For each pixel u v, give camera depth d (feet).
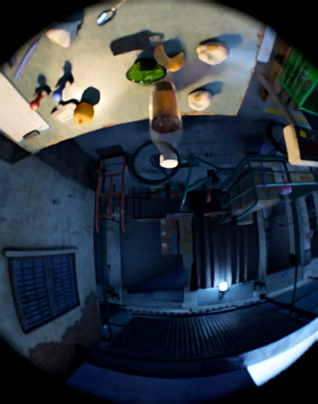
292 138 1.111
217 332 5.054
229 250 10.700
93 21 0.334
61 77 0.711
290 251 11.504
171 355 3.734
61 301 3.616
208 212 9.786
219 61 0.608
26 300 2.257
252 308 7.060
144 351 4.075
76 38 0.425
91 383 1.981
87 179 6.301
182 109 1.273
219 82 0.904
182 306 10.614
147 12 0.336
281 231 14.465
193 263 10.631
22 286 2.323
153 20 0.401
